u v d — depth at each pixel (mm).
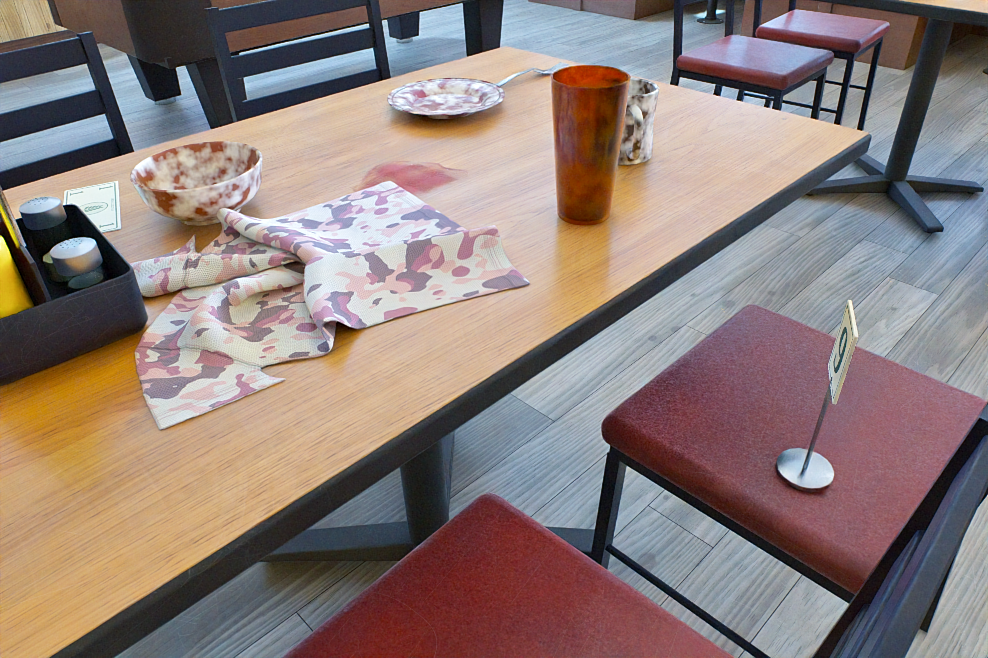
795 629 1218
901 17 3762
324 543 1333
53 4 3244
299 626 1244
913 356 1823
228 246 795
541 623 725
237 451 539
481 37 3983
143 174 851
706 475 887
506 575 773
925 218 2365
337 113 1164
